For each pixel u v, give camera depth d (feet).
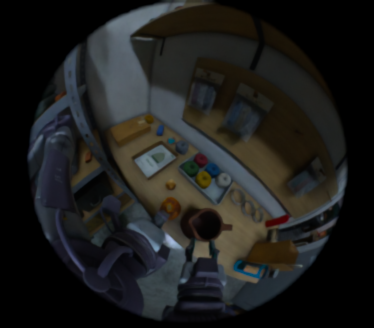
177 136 2.302
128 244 0.187
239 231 1.208
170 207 1.289
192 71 1.193
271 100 0.701
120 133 1.708
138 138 1.970
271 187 1.237
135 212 3.181
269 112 0.808
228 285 1.451
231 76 0.864
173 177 1.607
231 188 1.732
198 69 0.989
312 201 0.525
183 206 1.343
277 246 0.578
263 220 1.378
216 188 1.648
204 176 1.551
